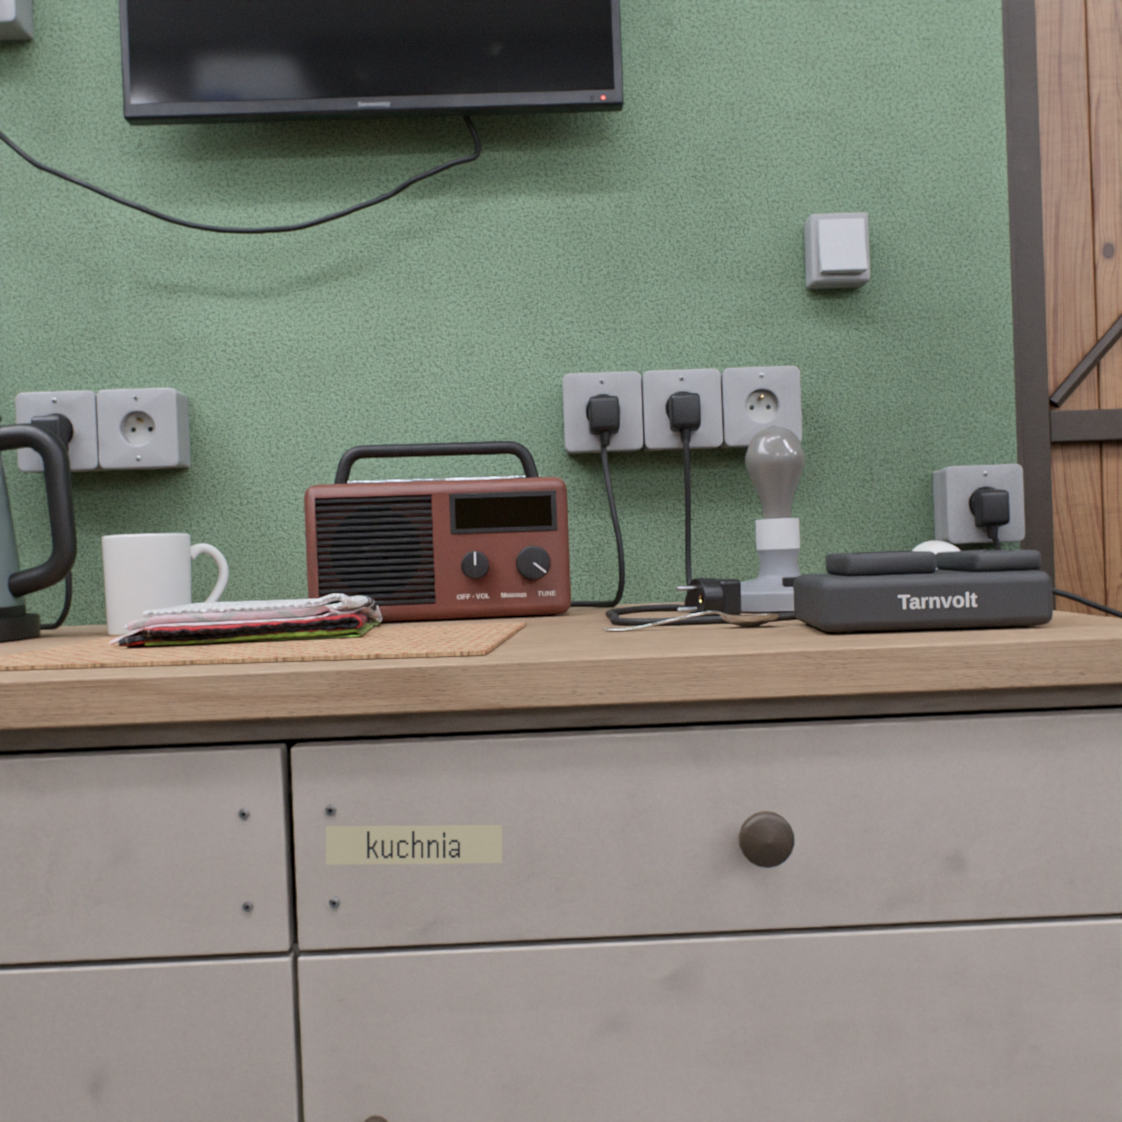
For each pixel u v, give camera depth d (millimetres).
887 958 679
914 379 1264
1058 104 1388
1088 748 681
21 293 1242
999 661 667
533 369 1255
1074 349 1391
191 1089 671
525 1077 675
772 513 1055
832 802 678
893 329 1263
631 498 1258
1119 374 1392
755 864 650
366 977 673
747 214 1259
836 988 679
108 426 1195
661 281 1257
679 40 1255
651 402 1207
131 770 669
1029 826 680
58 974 669
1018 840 680
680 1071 677
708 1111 678
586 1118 676
